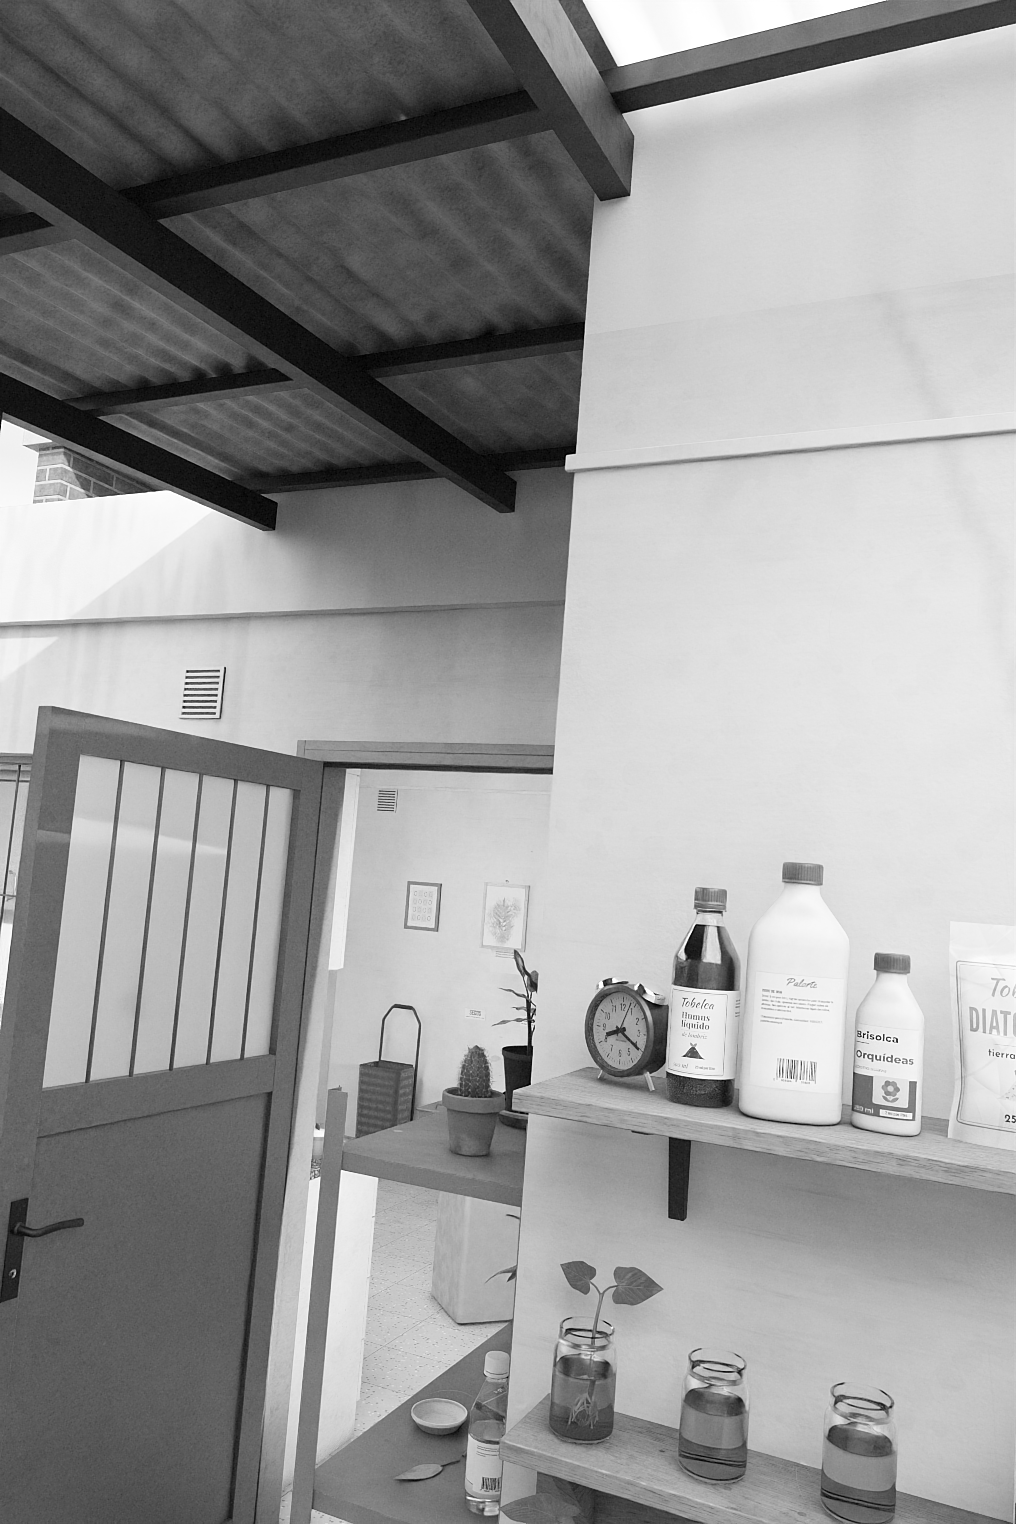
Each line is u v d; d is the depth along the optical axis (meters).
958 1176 0.961
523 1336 1.320
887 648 1.243
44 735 2.286
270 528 3.184
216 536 3.289
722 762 1.305
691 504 1.359
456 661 2.963
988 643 1.201
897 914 1.205
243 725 3.227
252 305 1.929
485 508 2.925
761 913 1.265
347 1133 7.190
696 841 1.306
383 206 1.718
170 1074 2.594
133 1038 2.503
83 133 1.573
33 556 3.593
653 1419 1.247
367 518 3.075
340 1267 3.495
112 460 2.648
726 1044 1.128
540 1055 1.353
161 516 3.387
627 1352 1.268
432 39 1.350
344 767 3.106
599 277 1.448
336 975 7.353
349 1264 3.540
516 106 1.425
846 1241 1.187
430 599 2.961
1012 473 1.211
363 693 3.071
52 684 3.559
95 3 1.342
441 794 7.206
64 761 2.317
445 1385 1.868
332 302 2.070
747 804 1.287
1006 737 1.182
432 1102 6.970
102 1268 2.445
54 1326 2.336
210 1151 2.731
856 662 1.255
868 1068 1.070
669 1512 1.089
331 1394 3.467
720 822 1.297
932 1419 1.134
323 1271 1.558
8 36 1.406
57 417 2.494
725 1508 1.068
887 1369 1.156
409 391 2.472
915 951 1.193
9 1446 2.246
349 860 3.536
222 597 3.252
